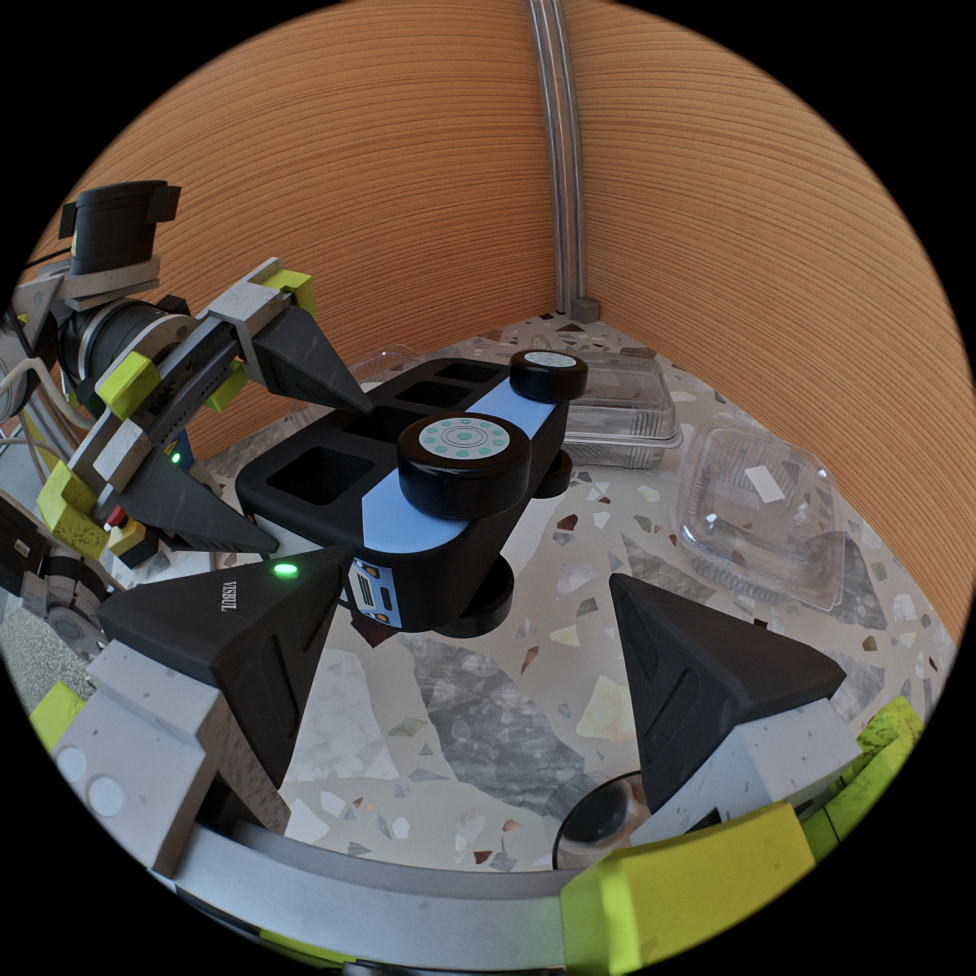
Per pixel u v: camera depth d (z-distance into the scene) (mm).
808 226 222
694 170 304
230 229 335
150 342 106
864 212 146
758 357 386
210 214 305
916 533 223
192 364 126
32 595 136
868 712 171
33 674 824
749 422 433
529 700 266
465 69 298
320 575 72
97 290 94
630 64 238
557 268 609
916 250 111
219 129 226
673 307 477
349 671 295
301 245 404
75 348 106
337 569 84
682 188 338
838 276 223
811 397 333
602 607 309
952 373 129
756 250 305
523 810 208
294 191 346
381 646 308
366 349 559
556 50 275
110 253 91
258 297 131
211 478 238
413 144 369
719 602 291
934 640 171
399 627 112
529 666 285
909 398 198
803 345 313
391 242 463
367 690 283
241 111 223
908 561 239
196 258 333
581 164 447
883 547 273
